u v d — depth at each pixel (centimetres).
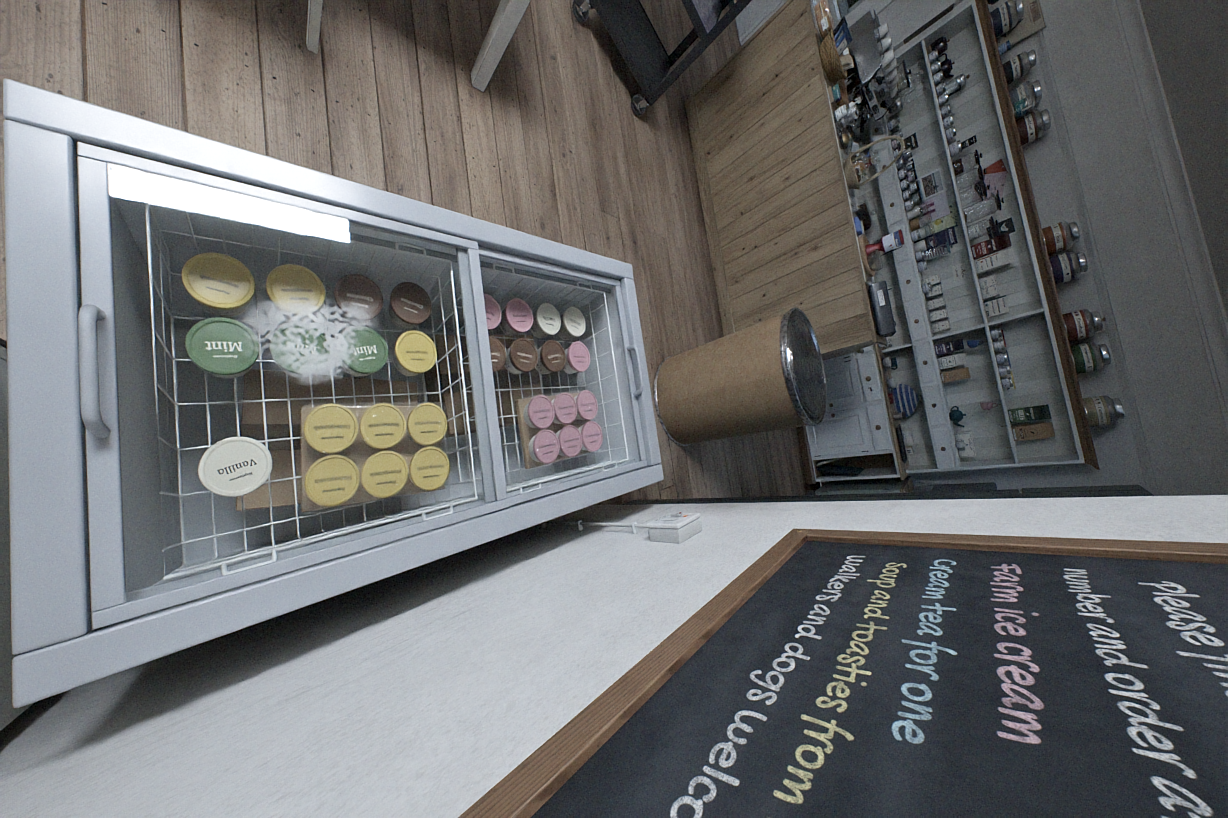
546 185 207.2
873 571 44.0
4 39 90.1
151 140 47.2
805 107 271.3
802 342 201.5
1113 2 277.9
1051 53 301.0
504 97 195.9
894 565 44.4
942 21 346.6
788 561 51.7
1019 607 32.4
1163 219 267.9
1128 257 279.4
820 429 398.5
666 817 20.7
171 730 42.3
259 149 121.2
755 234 302.8
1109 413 271.9
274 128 124.8
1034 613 31.2
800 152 275.2
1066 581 34.7
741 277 313.3
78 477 39.7
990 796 18.6
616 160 256.6
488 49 167.6
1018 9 295.8
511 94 199.6
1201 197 246.1
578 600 55.7
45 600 37.3
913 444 376.0
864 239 263.8
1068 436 303.3
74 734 45.8
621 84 275.5
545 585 65.0
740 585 45.3
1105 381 289.8
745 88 302.8
